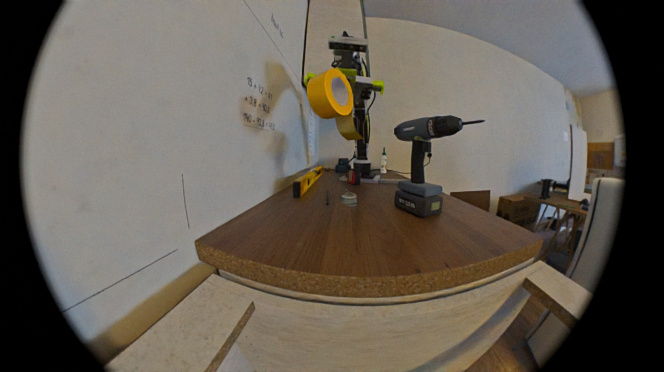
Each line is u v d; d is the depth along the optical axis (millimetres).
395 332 115
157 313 83
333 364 131
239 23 250
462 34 1106
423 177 350
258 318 139
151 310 78
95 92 51
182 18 125
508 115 1069
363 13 692
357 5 692
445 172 1231
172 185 159
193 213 193
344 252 203
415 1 921
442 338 106
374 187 633
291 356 140
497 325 88
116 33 51
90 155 54
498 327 87
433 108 1225
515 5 408
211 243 188
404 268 156
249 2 258
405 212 346
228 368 109
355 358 125
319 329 127
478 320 97
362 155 798
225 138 273
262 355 150
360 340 122
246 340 150
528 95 974
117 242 71
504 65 1027
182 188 177
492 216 243
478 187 1174
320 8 723
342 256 193
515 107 1039
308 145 989
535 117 967
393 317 115
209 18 172
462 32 1089
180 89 161
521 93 1001
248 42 299
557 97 800
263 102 412
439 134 287
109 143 74
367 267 167
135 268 83
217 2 173
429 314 109
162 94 134
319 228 279
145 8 68
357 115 693
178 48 139
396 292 144
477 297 100
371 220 312
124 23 54
